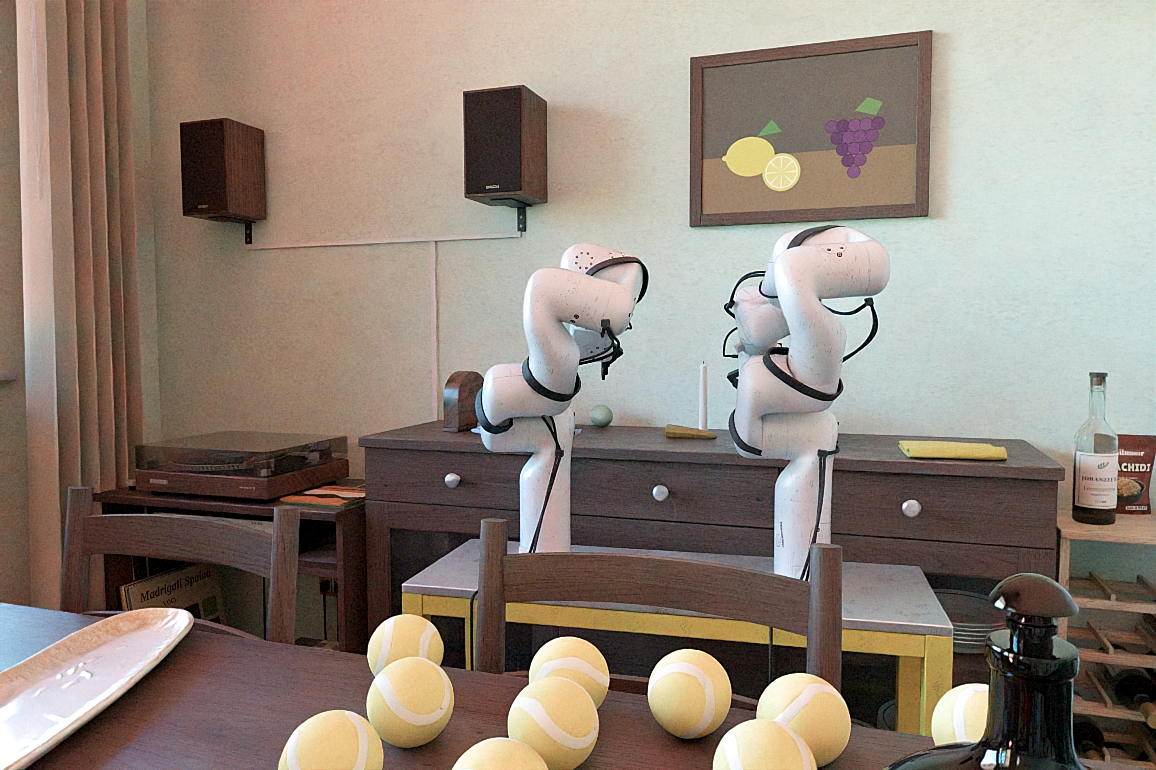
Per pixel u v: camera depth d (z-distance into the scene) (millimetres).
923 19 1920
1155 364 1810
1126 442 1776
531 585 848
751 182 2051
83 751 646
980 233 1907
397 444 1959
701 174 2089
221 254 2620
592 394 2241
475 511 1916
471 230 2330
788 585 761
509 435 1493
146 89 2667
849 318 2013
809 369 1292
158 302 2715
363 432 2487
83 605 1044
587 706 604
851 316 2011
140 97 2646
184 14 2611
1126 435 1776
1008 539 1551
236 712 711
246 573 2663
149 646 836
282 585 912
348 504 2018
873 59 1942
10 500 2263
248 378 2614
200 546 994
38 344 2097
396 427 2448
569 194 2228
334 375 2508
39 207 2076
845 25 1976
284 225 2535
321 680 776
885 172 1949
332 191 2472
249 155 2456
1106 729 1843
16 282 2269
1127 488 1764
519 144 2068
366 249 2445
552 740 583
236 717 702
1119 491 1768
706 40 2085
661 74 2127
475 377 2130
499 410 1418
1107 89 1809
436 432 2073
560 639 700
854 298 2006
